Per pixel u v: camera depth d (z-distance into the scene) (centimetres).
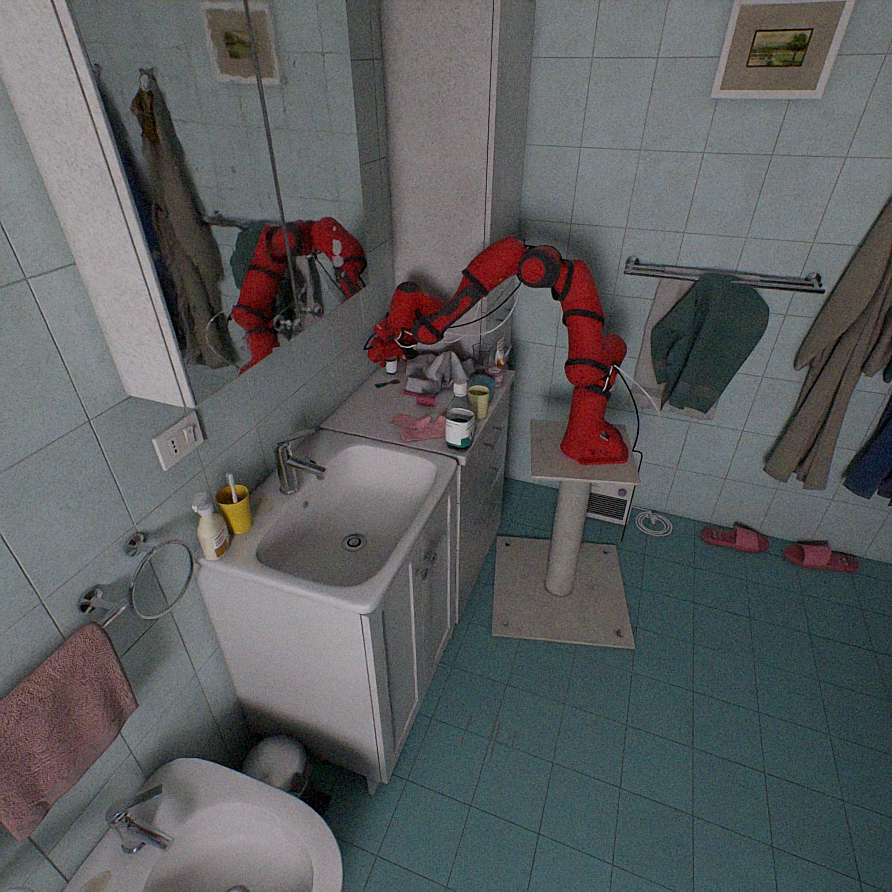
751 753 181.0
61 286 92.4
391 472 169.1
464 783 172.4
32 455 93.6
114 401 105.6
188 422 122.7
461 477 169.2
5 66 78.6
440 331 178.5
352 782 172.6
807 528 250.8
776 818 166.6
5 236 83.7
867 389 212.6
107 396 104.0
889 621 222.7
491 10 154.8
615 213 208.7
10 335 86.8
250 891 129.4
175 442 120.1
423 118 174.7
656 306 214.3
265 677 152.5
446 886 152.5
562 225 217.0
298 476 155.5
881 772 177.7
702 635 215.8
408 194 188.6
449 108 170.8
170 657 134.4
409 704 170.8
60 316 93.2
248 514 135.9
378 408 184.9
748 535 250.2
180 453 122.3
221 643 150.5
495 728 185.9
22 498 93.5
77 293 95.1
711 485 255.1
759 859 158.5
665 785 172.8
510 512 270.9
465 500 179.8
